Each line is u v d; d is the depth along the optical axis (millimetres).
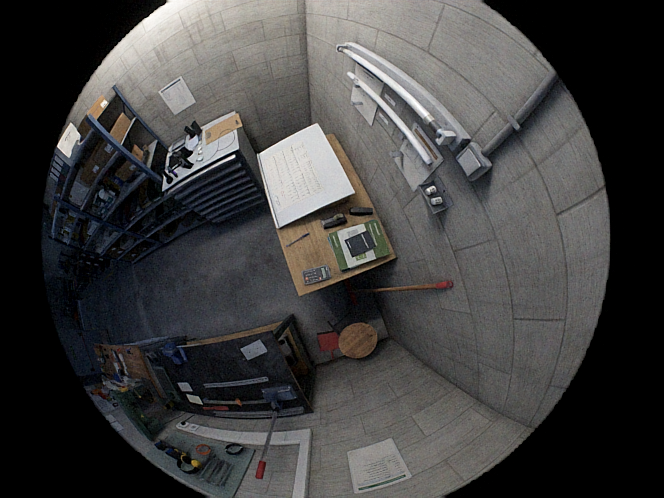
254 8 310
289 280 1844
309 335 1710
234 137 1070
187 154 1011
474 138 277
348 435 517
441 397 534
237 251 1904
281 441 494
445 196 467
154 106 633
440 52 192
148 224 1335
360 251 940
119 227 1014
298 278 956
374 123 670
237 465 235
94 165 359
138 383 564
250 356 897
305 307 1781
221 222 1898
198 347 885
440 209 482
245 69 819
